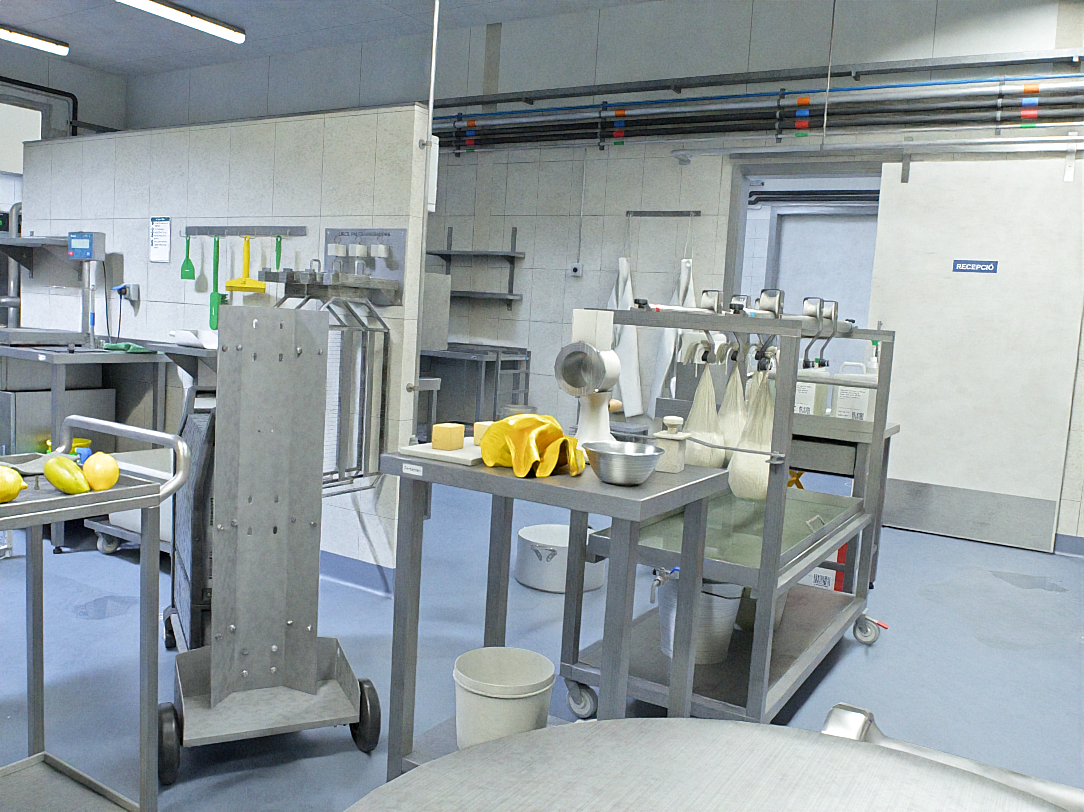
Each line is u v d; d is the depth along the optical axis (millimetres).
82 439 4197
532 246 6776
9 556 3738
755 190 9296
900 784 482
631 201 6329
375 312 3396
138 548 4019
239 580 2310
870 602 3917
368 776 2201
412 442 3528
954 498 5274
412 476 1810
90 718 2390
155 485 1606
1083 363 4934
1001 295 5085
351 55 7622
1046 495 5018
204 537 2393
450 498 5547
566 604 2561
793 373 2188
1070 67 4881
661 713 2671
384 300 3515
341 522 3708
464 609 3498
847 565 3680
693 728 538
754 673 2278
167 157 4177
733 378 3106
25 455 1803
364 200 3549
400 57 7344
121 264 4405
